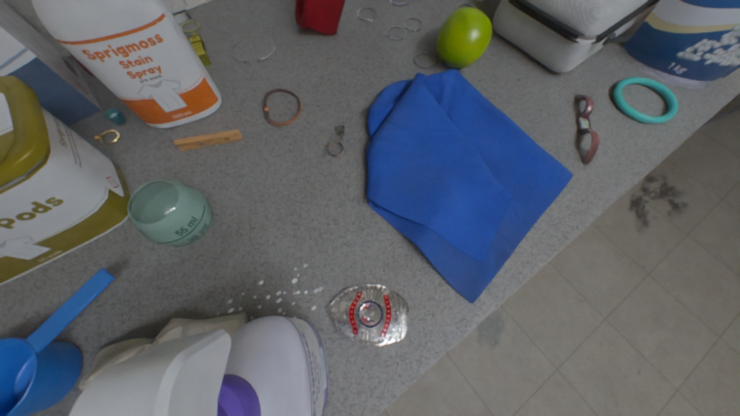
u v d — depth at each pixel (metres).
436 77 0.372
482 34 0.355
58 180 0.237
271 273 0.292
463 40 0.358
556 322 1.127
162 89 0.312
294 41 0.427
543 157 0.333
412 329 0.272
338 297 0.279
